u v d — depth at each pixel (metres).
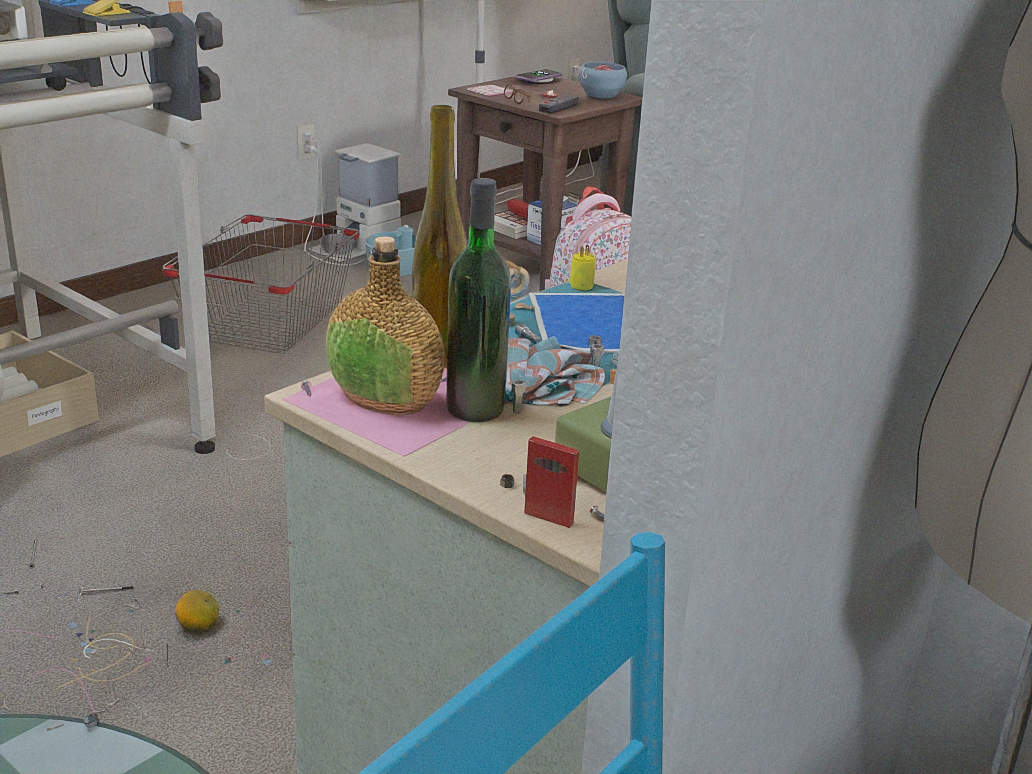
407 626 1.552
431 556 1.474
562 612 0.968
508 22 4.704
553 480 1.330
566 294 1.949
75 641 2.306
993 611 1.652
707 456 1.054
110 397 3.185
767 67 0.919
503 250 4.317
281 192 4.148
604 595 0.997
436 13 4.411
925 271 1.286
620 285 2.003
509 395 1.598
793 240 1.041
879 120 1.089
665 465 1.086
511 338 1.767
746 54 0.911
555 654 0.953
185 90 2.547
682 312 1.022
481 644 1.460
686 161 0.975
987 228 1.382
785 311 1.074
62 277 3.641
